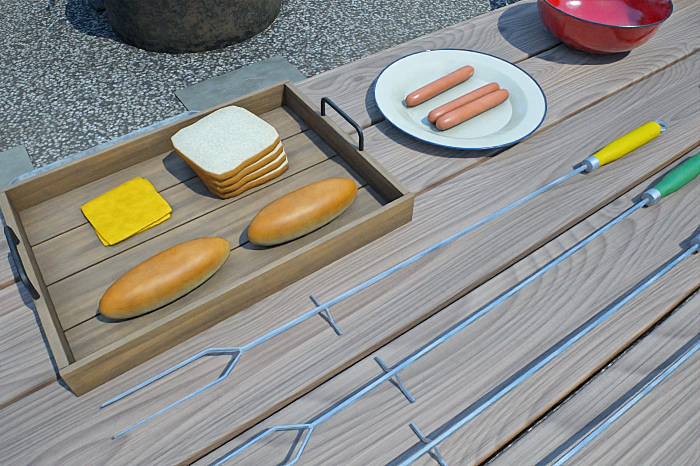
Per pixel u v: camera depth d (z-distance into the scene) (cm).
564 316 60.9
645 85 90.7
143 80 224.6
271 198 71.8
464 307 61.7
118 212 69.4
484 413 53.6
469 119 83.8
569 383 55.6
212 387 55.3
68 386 55.2
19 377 55.8
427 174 76.1
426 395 54.8
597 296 62.7
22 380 55.6
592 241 68.1
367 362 57.3
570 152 79.2
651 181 75.3
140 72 228.5
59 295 61.7
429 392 55.1
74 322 59.3
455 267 65.4
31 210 70.4
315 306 61.8
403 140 80.9
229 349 55.7
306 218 64.6
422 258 66.3
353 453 51.0
